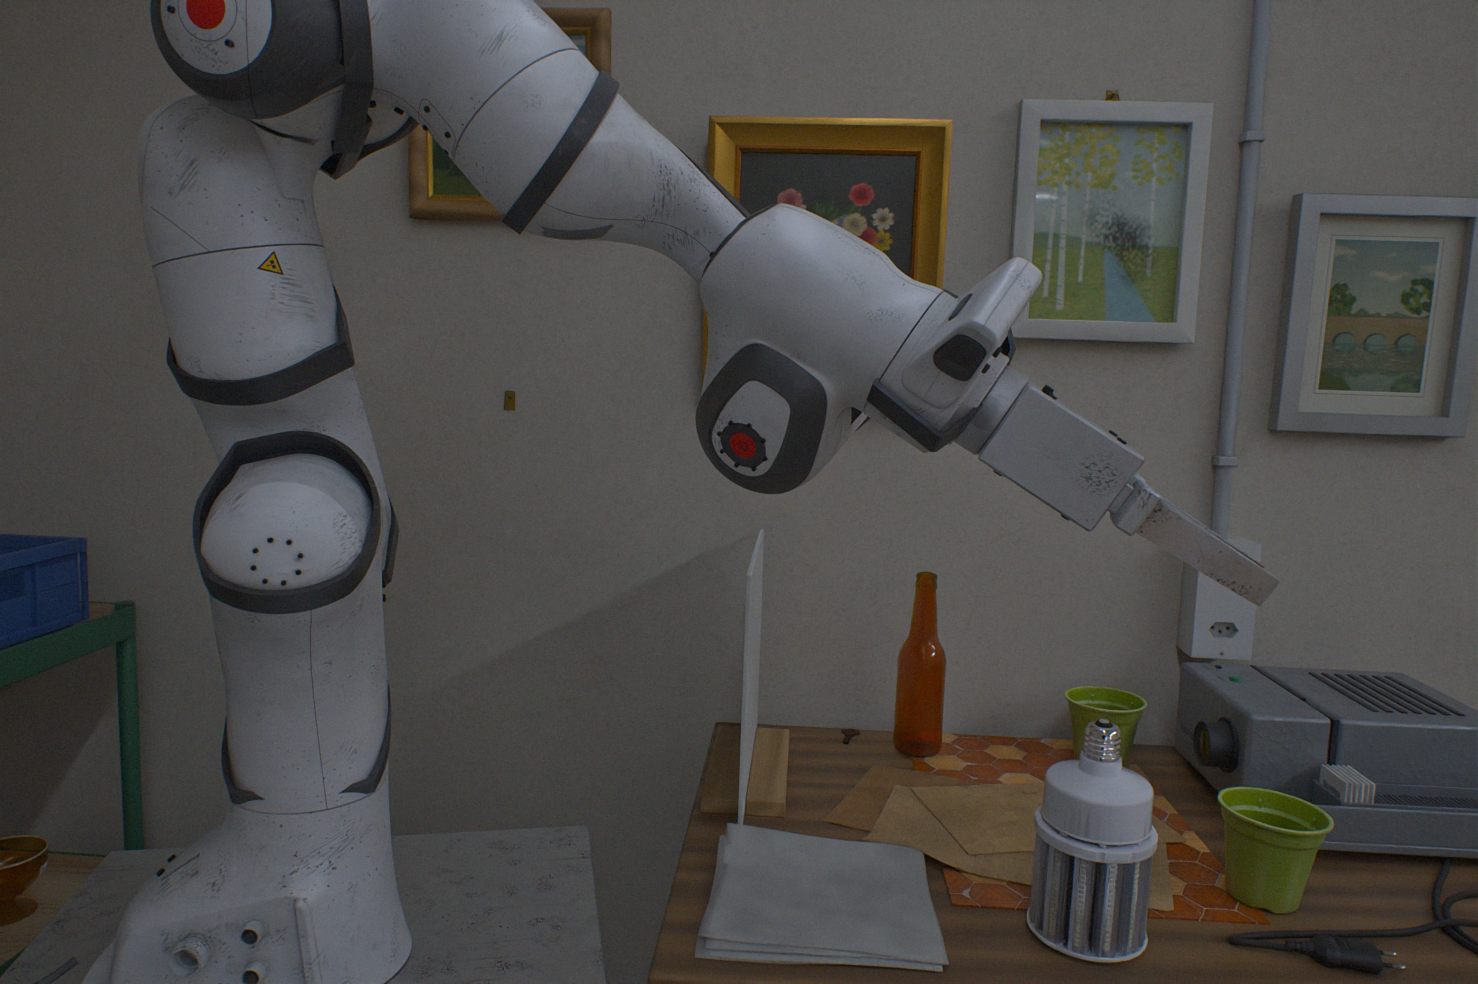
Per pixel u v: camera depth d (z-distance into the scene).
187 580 1.395
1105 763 0.811
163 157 0.638
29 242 1.357
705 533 1.340
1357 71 1.225
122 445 1.379
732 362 0.621
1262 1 1.204
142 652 1.411
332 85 0.599
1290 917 0.884
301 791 0.695
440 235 1.320
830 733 1.307
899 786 1.136
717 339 0.631
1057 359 1.286
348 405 0.735
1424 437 1.267
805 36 1.263
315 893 0.696
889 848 0.945
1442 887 0.946
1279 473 1.284
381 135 0.716
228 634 0.660
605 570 1.354
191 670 1.409
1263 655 1.310
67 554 1.282
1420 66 1.220
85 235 1.350
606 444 1.336
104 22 1.318
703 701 1.365
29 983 0.719
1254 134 1.217
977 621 1.329
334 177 0.736
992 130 1.261
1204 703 1.167
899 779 1.160
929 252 1.251
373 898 0.736
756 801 1.053
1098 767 0.812
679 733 1.373
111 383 1.371
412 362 1.340
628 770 1.383
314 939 0.692
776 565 1.339
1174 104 1.217
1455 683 1.298
